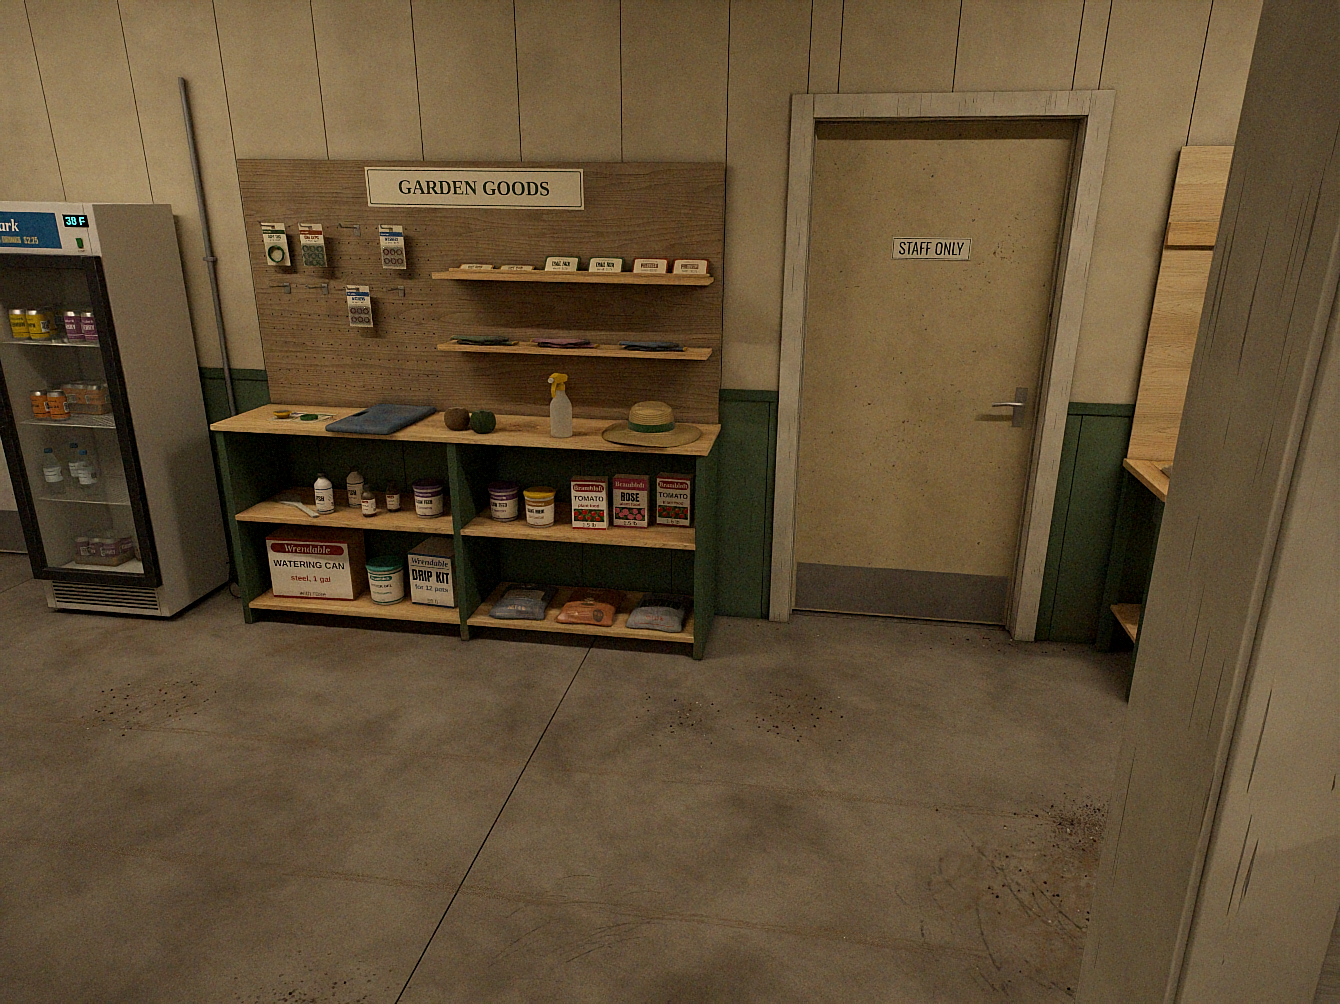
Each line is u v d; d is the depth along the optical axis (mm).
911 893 2461
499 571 4152
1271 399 541
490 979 2179
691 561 4027
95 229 3461
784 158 3454
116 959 2236
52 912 2381
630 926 2339
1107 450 3603
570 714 3294
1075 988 2176
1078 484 3661
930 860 2585
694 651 3678
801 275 3563
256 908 2392
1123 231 3353
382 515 3825
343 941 2288
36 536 3905
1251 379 568
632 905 2408
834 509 3965
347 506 3932
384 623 3986
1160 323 3402
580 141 3550
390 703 3356
